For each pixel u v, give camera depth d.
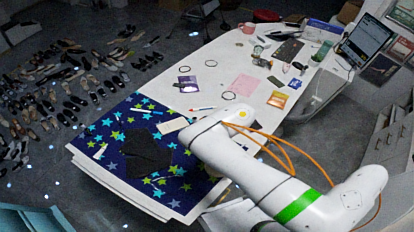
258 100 1.242
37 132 1.882
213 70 1.348
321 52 1.445
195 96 1.220
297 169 1.923
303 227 0.379
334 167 1.954
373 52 1.242
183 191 0.911
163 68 2.510
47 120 1.975
